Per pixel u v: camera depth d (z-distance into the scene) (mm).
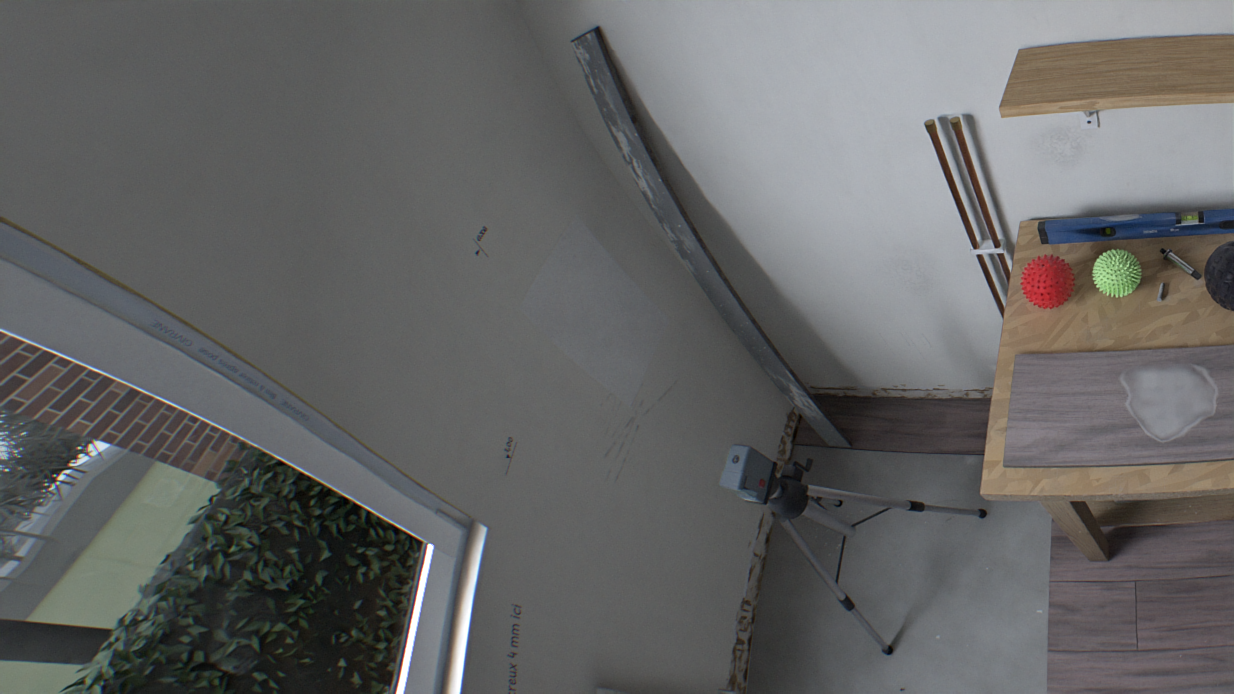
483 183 532
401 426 266
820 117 904
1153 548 1433
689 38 733
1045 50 818
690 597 982
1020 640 1262
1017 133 970
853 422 1704
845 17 762
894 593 1333
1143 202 1117
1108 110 942
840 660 1175
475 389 481
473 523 407
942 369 1622
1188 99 715
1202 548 1427
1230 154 1028
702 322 1265
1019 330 935
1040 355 890
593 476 777
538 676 384
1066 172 1047
